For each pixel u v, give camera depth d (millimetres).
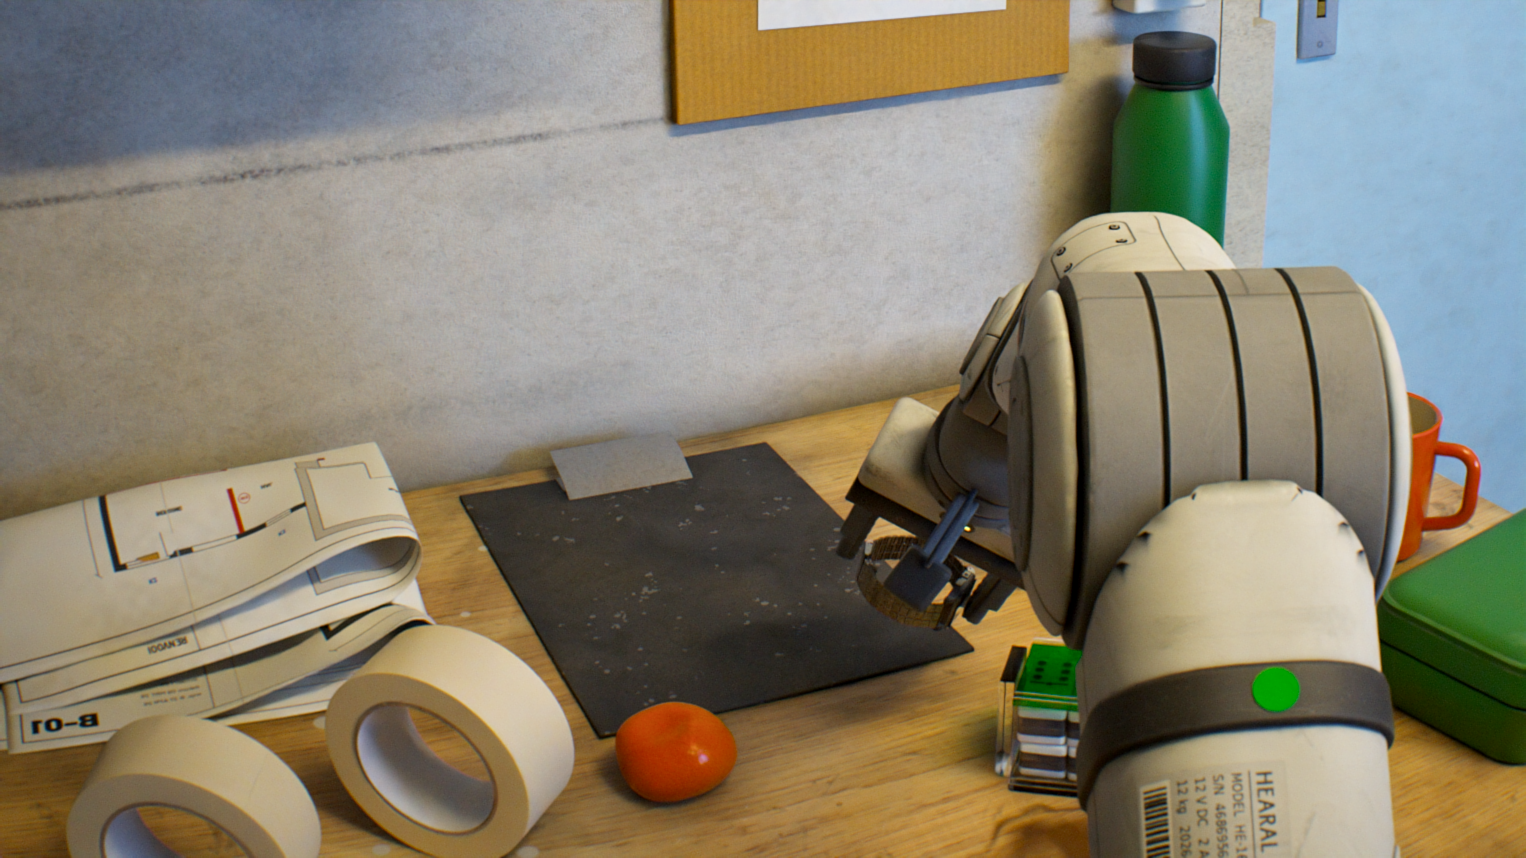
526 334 1261
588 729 950
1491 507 1180
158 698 947
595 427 1301
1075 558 430
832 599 1091
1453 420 1771
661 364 1315
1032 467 432
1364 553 408
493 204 1229
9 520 1026
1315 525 402
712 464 1276
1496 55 1679
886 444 901
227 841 823
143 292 1127
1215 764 367
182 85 1113
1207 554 397
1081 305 437
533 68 1222
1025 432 435
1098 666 403
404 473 1240
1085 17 1416
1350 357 421
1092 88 1434
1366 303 444
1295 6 1546
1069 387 423
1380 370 419
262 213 1155
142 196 1115
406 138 1191
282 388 1186
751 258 1329
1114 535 410
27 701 923
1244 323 430
